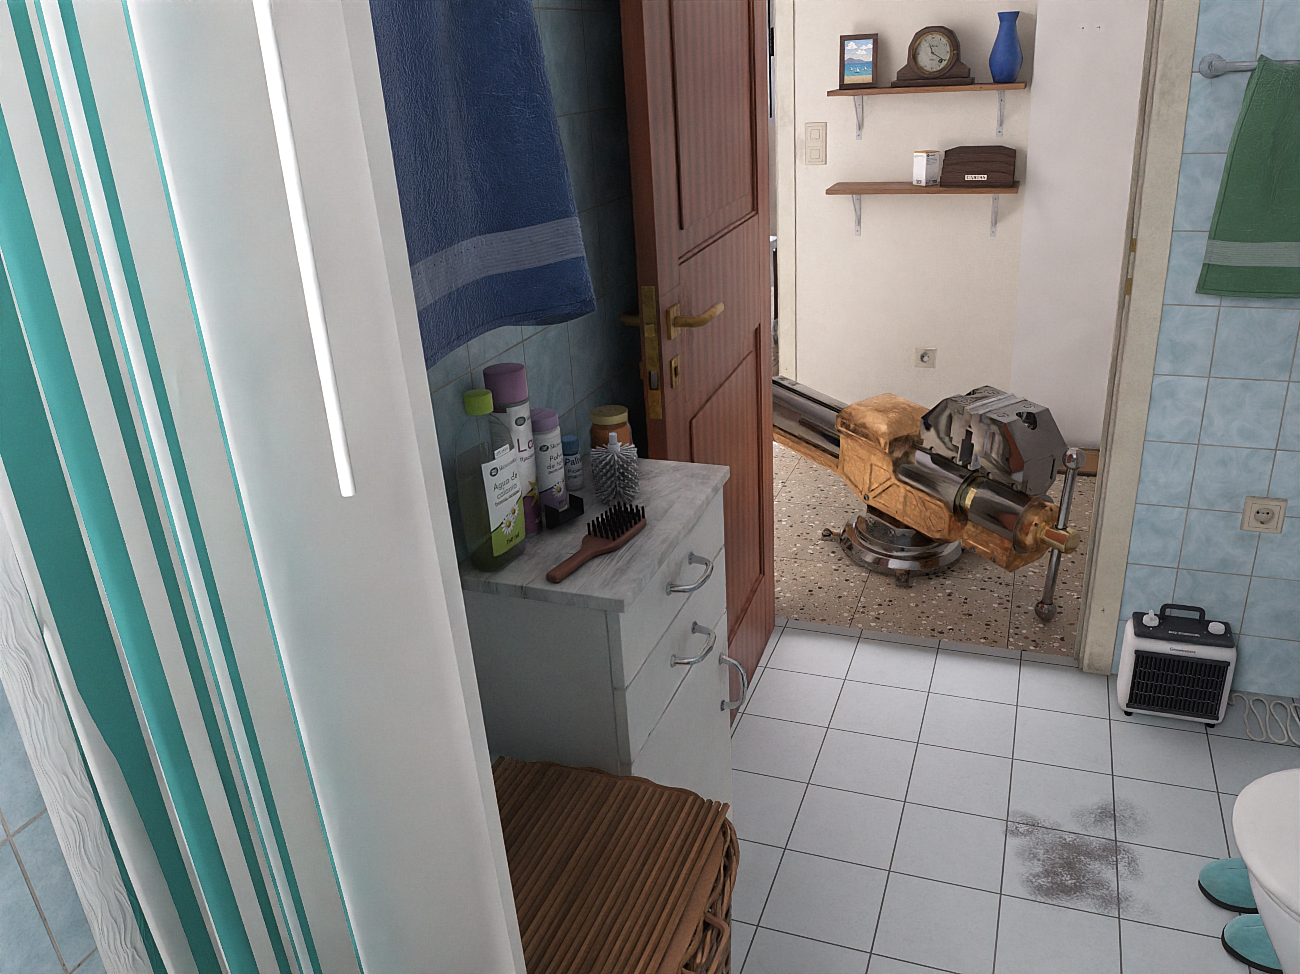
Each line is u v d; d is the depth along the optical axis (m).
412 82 0.994
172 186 0.471
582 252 1.161
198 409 0.563
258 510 0.543
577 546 1.375
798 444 3.183
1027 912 1.748
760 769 2.155
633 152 1.500
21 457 0.609
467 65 1.089
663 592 1.398
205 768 0.682
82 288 0.560
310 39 0.523
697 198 1.746
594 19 1.588
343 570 0.603
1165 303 2.037
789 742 2.233
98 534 0.590
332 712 0.612
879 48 3.496
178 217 0.477
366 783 0.648
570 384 1.629
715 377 1.965
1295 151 1.782
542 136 1.132
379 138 0.543
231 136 0.492
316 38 0.526
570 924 1.041
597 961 0.992
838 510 3.338
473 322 1.132
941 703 2.328
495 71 1.104
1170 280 2.017
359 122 0.558
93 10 0.475
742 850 1.936
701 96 1.724
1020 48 3.261
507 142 1.126
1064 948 1.671
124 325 0.518
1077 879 1.808
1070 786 2.039
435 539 0.615
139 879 0.718
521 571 1.317
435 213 1.051
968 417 2.564
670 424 1.681
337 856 0.635
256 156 0.506
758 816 2.021
